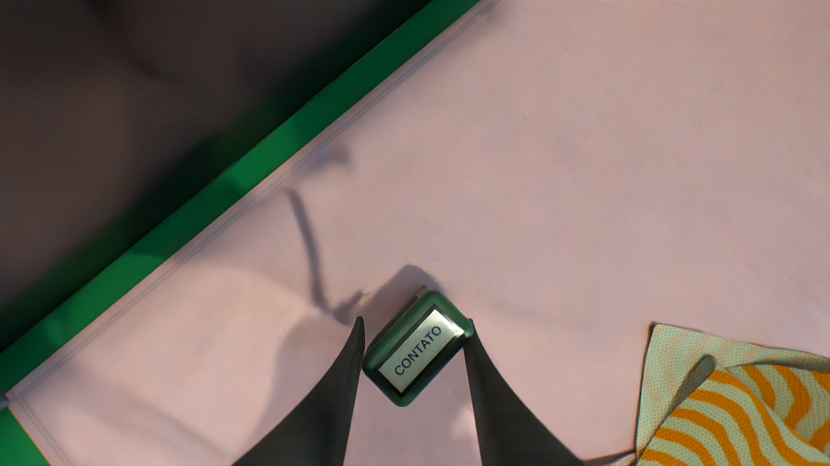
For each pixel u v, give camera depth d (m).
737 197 0.225
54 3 0.100
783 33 0.237
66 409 0.208
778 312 0.217
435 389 0.211
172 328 0.214
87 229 0.181
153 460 0.206
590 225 0.222
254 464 0.102
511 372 0.212
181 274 0.217
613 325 0.216
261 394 0.210
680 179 0.225
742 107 0.231
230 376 0.211
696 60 0.234
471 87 0.231
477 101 0.230
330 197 0.223
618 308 0.217
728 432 0.197
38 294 0.194
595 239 0.221
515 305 0.216
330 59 0.211
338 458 0.115
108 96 0.133
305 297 0.216
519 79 0.232
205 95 0.165
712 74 0.233
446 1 0.238
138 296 0.215
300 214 0.221
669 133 0.229
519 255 0.220
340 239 0.220
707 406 0.200
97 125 0.139
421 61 0.233
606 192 0.224
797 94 0.232
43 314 0.212
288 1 0.156
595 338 0.215
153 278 0.217
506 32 0.235
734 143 0.228
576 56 0.234
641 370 0.213
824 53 0.235
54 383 0.210
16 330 0.206
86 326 0.214
